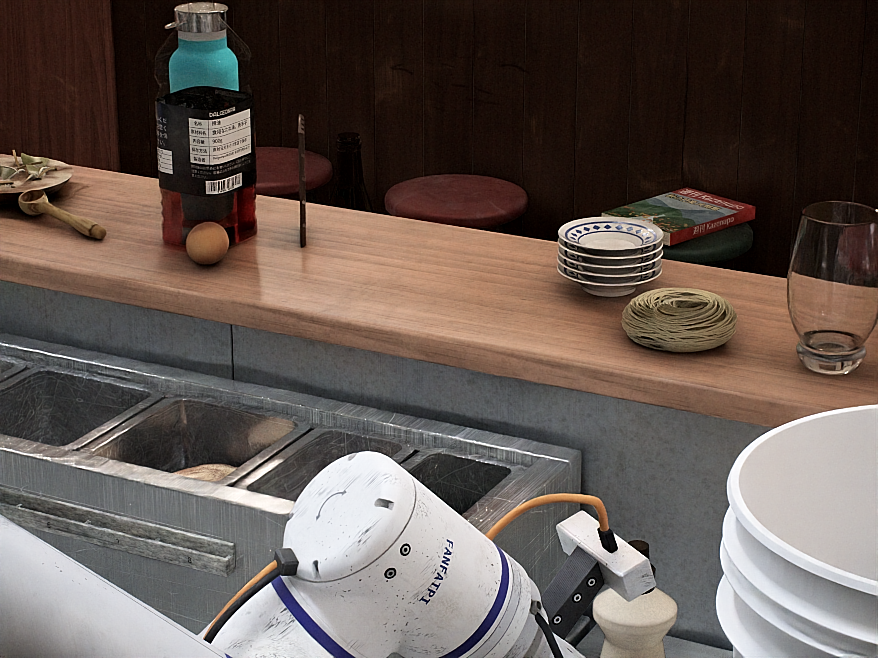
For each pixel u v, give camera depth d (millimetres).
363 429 1946
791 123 4194
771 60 4172
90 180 2359
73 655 1213
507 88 4464
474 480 1887
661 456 1857
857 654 1249
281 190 4475
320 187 4763
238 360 2042
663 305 1873
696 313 1849
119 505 1834
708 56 4231
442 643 1415
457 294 2006
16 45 5038
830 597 1254
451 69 4512
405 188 4407
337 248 2135
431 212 4276
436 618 1400
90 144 5029
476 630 1417
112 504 1838
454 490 1900
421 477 1884
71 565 1236
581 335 1904
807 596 1269
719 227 4136
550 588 1512
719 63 4225
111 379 2058
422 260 2100
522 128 4477
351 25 4592
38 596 1205
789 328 1921
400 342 1923
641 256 1967
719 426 1821
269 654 1363
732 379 1805
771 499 1445
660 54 4278
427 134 4590
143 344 2091
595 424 1878
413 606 1389
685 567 1882
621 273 1988
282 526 1757
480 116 4515
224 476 1947
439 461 1897
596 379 1840
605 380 1836
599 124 4391
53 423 2099
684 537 1873
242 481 1837
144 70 4887
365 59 4603
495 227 4585
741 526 1336
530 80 4433
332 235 2175
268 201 2285
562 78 4397
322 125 4708
